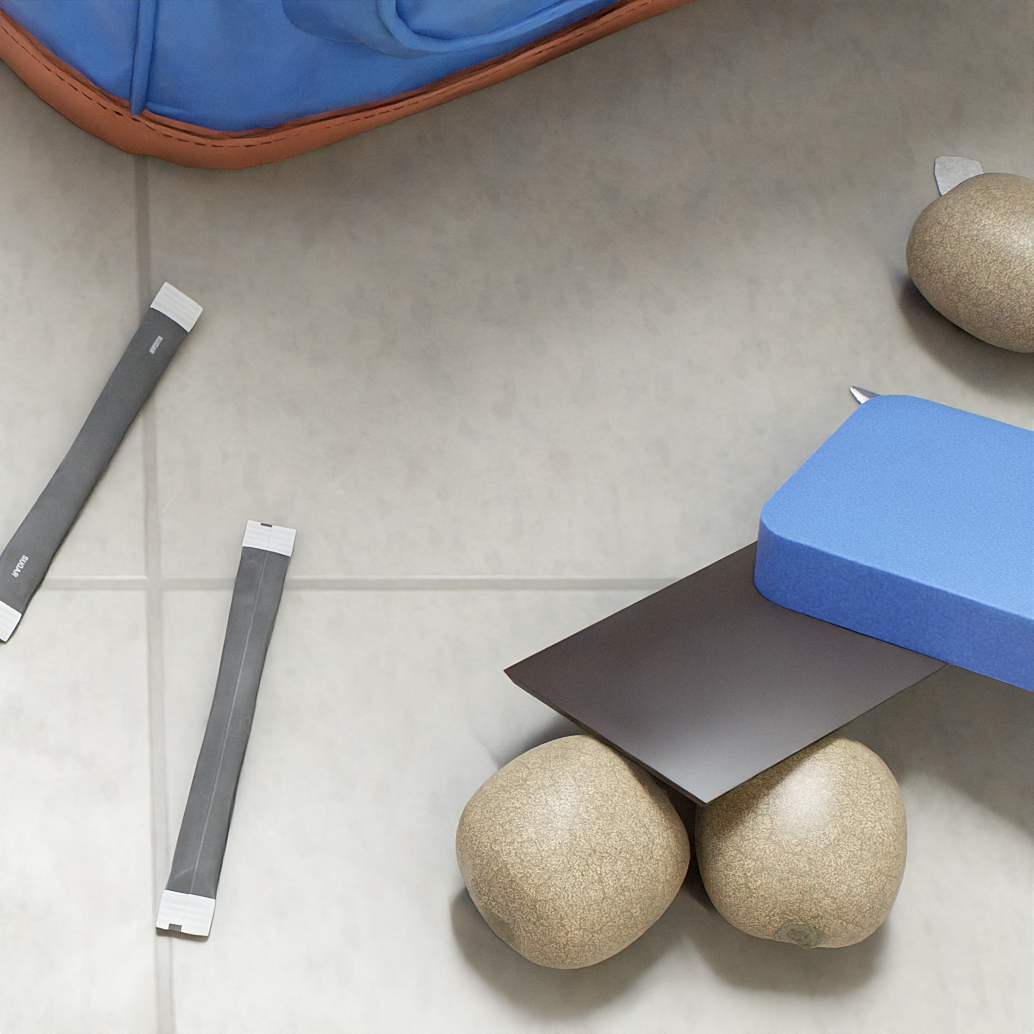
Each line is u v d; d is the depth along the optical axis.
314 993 0.604
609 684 0.609
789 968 0.606
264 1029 0.599
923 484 0.634
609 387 0.691
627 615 0.631
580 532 0.667
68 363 0.694
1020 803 0.628
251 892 0.617
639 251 0.714
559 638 0.652
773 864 0.582
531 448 0.681
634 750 0.589
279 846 0.623
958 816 0.626
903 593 0.605
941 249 0.677
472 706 0.642
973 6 0.764
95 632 0.652
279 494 0.673
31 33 0.710
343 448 0.680
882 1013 0.600
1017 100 0.744
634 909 0.584
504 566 0.662
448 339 0.698
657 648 0.619
